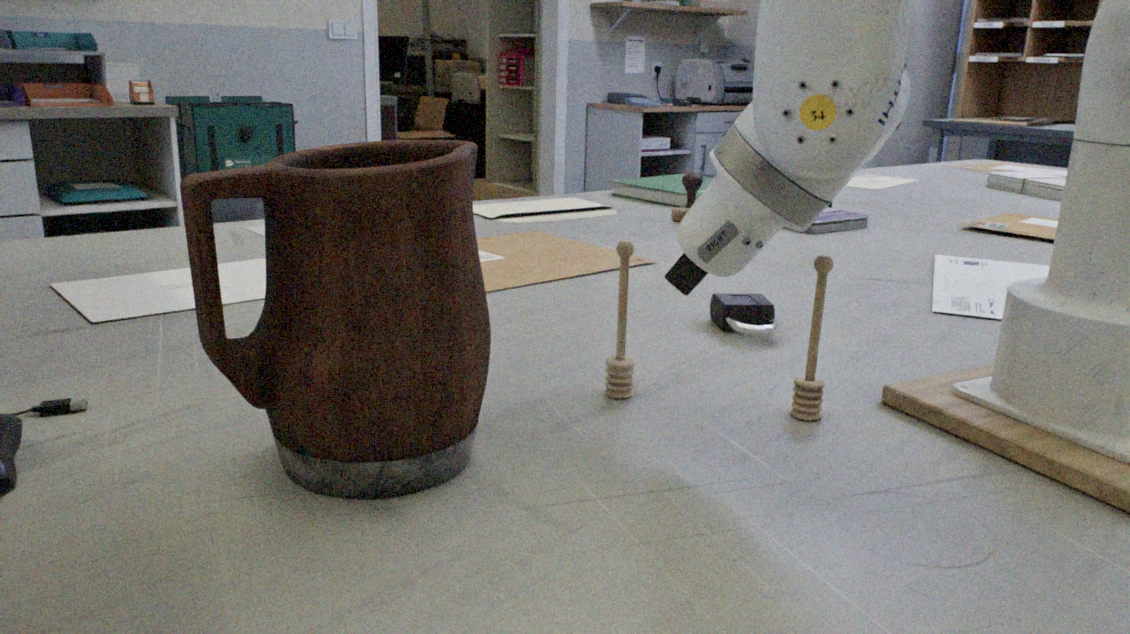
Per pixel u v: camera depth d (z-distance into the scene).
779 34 0.460
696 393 0.640
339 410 0.449
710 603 0.393
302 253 0.442
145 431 0.552
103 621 0.369
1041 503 0.492
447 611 0.382
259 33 3.972
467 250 0.474
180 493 0.477
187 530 0.441
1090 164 0.534
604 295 0.897
